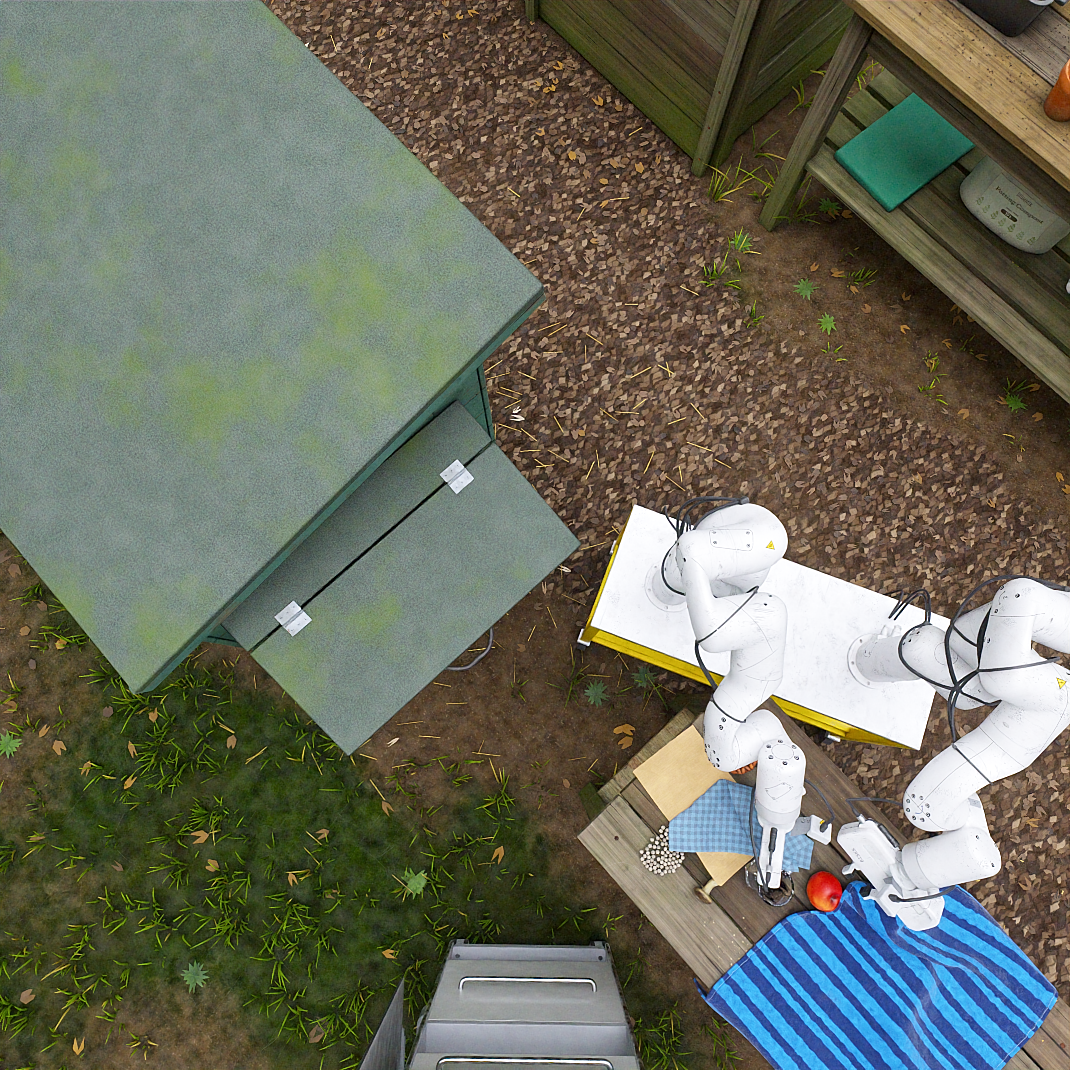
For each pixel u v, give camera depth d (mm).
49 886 2196
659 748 2001
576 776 2256
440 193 1221
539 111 2695
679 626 1785
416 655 1465
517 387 2492
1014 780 2255
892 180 2239
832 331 2533
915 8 1763
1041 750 1199
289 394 1247
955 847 1252
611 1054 1568
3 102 1357
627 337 2529
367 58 2735
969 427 2467
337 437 1230
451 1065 1403
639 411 2479
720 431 2466
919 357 2514
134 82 1318
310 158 1260
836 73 1981
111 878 2200
